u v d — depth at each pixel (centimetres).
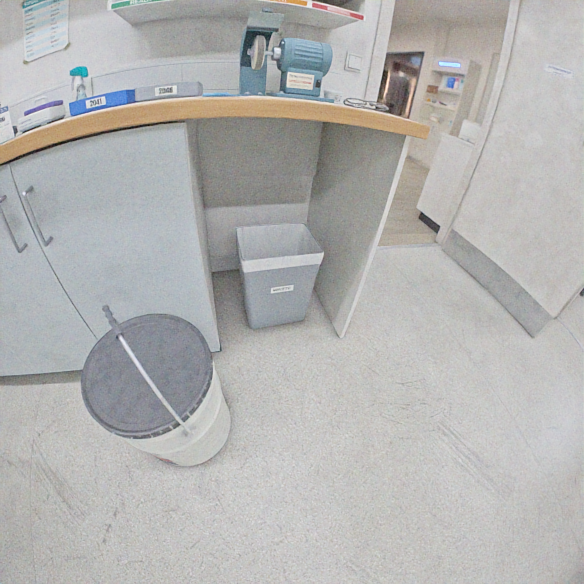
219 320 113.2
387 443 79.2
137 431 39.7
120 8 30.7
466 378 101.5
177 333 58.9
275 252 112.4
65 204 38.7
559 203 94.7
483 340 120.1
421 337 118.2
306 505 62.4
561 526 42.3
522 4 54.2
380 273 153.5
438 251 185.8
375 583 43.0
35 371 64.9
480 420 85.8
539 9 46.3
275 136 94.4
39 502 40.0
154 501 55.7
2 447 46.5
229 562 46.3
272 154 99.7
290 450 75.5
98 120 29.9
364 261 85.4
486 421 85.3
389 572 45.6
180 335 58.6
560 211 95.3
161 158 41.5
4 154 23.6
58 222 40.3
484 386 98.4
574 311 153.6
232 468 68.6
